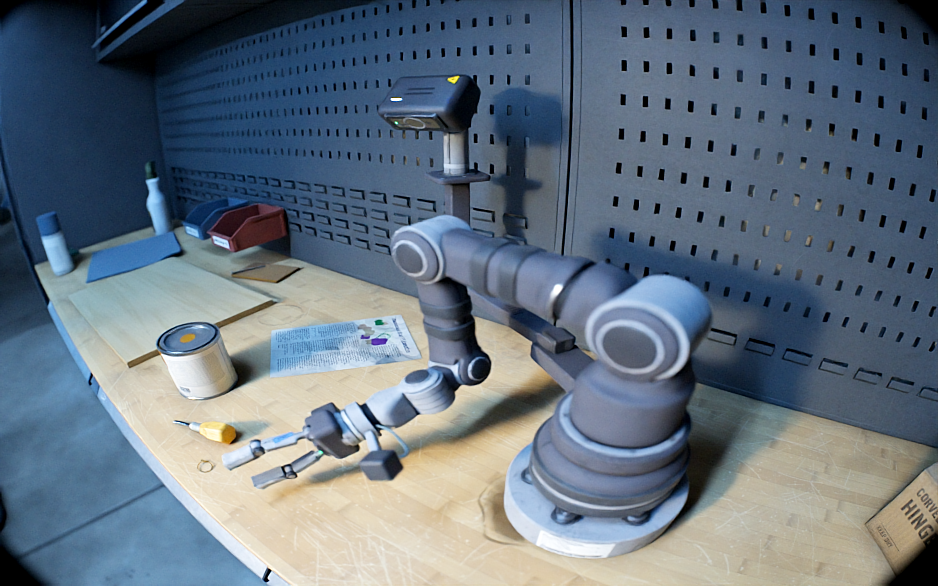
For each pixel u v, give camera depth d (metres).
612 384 0.312
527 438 0.523
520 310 0.543
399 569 0.348
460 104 0.448
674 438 0.325
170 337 0.572
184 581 0.960
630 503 0.323
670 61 0.442
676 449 0.317
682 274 0.556
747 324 0.528
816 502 0.370
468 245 0.369
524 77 0.555
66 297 0.873
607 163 0.550
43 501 1.114
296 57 0.774
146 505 1.234
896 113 0.315
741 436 0.495
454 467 0.481
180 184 1.319
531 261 0.338
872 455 0.416
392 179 0.772
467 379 0.447
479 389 0.616
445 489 0.449
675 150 0.493
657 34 0.433
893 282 0.390
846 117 0.355
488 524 0.402
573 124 0.551
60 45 0.872
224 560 1.074
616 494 0.321
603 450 0.320
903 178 0.341
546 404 0.582
